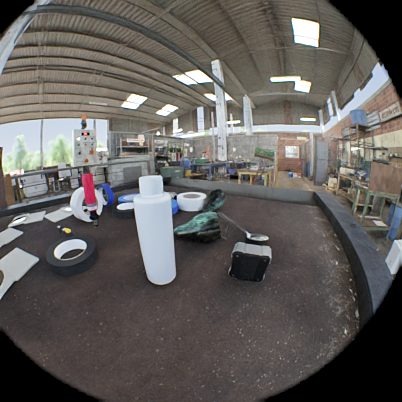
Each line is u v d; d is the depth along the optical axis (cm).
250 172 247.7
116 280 18.2
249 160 594.4
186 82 1062.6
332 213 26.2
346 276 8.4
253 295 14.3
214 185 93.3
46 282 12.5
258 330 8.4
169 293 16.6
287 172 873.8
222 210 49.2
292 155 890.8
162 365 5.3
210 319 11.7
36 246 20.8
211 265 22.5
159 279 17.6
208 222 28.5
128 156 439.2
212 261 23.6
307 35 210.3
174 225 39.4
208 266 22.3
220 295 15.6
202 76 896.8
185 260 24.4
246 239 29.6
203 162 403.2
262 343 6.4
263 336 7.3
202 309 13.5
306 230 27.5
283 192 64.7
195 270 21.5
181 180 111.6
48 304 8.6
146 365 5.1
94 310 11.3
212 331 9.9
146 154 501.2
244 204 53.7
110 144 424.4
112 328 9.3
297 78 300.5
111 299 14.1
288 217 37.2
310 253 18.9
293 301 10.6
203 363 5.5
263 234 30.5
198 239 29.0
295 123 1135.6
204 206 46.8
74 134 123.0
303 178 592.4
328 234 22.2
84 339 6.2
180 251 27.3
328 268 12.9
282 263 19.2
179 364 5.5
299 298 10.6
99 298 13.7
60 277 15.1
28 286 9.2
